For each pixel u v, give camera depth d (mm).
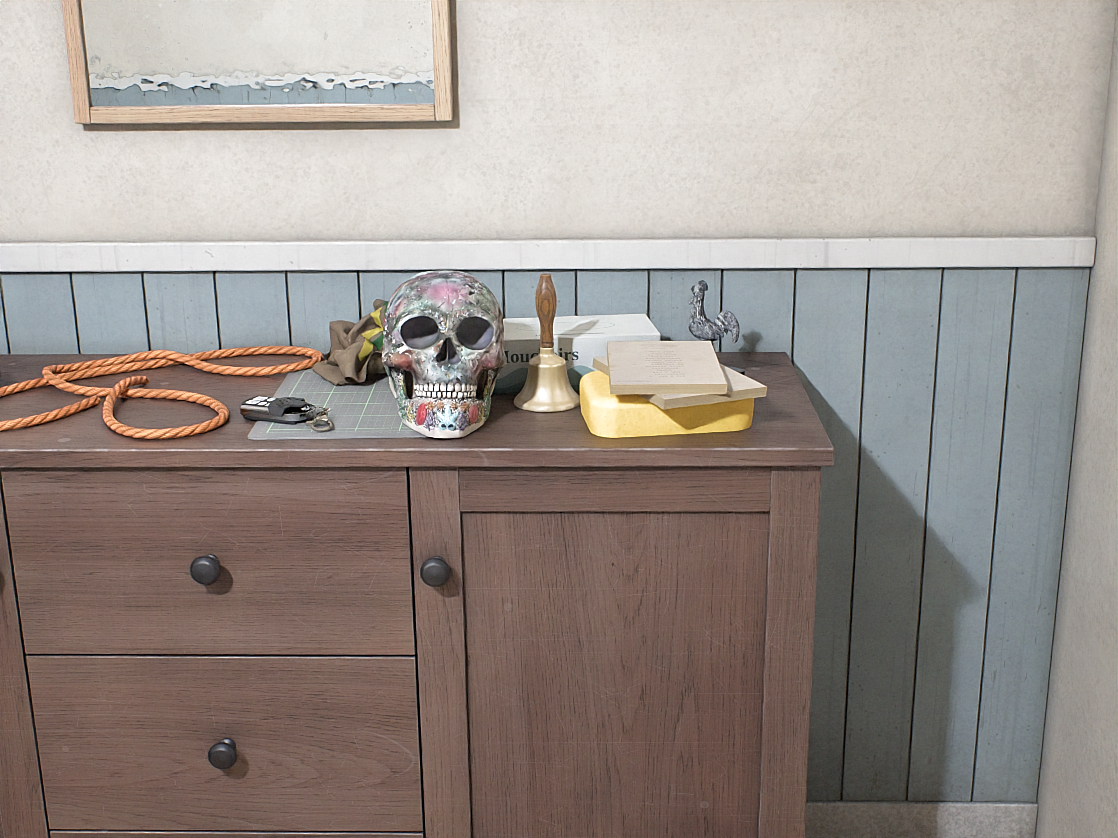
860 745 2108
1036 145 1848
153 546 1589
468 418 1566
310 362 1848
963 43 1812
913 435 1963
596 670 1630
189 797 1683
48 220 1909
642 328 1762
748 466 1543
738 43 1819
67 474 1565
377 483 1560
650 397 1541
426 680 1630
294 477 1560
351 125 1862
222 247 1896
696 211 1884
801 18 1808
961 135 1846
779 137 1853
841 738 2105
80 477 1566
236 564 1593
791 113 1843
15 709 1654
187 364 1859
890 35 1812
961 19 1804
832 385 1944
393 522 1573
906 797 2139
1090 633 1896
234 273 1919
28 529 1586
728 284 1906
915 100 1835
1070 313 1907
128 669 1635
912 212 1878
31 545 1592
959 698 2081
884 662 2066
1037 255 1872
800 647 1606
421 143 1867
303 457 1540
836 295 1907
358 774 1668
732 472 1546
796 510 1557
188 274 1921
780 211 1882
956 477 1979
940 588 2030
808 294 1908
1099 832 1863
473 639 1622
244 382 1798
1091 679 1892
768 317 1918
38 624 1621
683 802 1678
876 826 2141
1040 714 2085
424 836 1703
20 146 1881
